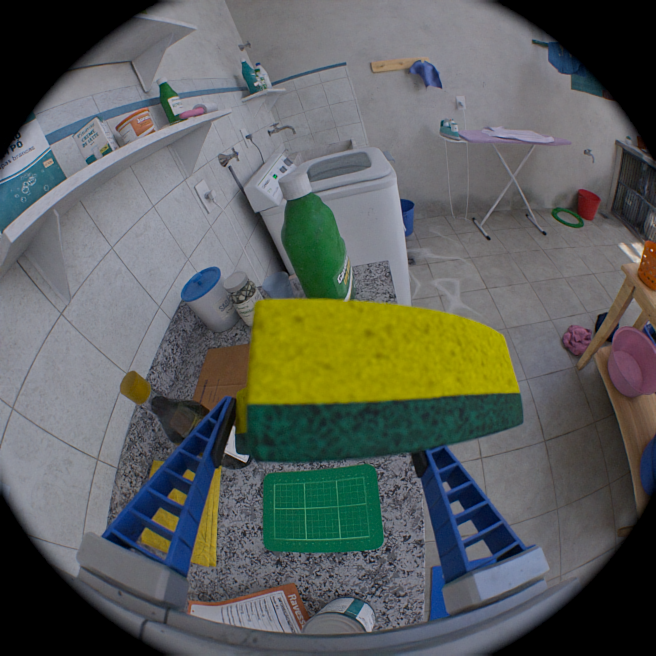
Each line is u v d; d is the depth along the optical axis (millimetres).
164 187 618
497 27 787
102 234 421
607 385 786
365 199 1008
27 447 199
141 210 537
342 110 1605
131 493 370
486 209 2147
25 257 238
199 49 680
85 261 380
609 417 798
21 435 195
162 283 613
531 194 1917
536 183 1815
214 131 873
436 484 76
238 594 251
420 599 206
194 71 685
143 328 535
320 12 947
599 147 1256
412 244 2094
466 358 50
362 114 1627
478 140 1294
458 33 945
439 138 1708
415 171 1969
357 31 1073
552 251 1615
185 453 77
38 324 269
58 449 261
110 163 260
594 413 857
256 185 979
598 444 756
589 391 937
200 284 585
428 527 870
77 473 282
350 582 247
